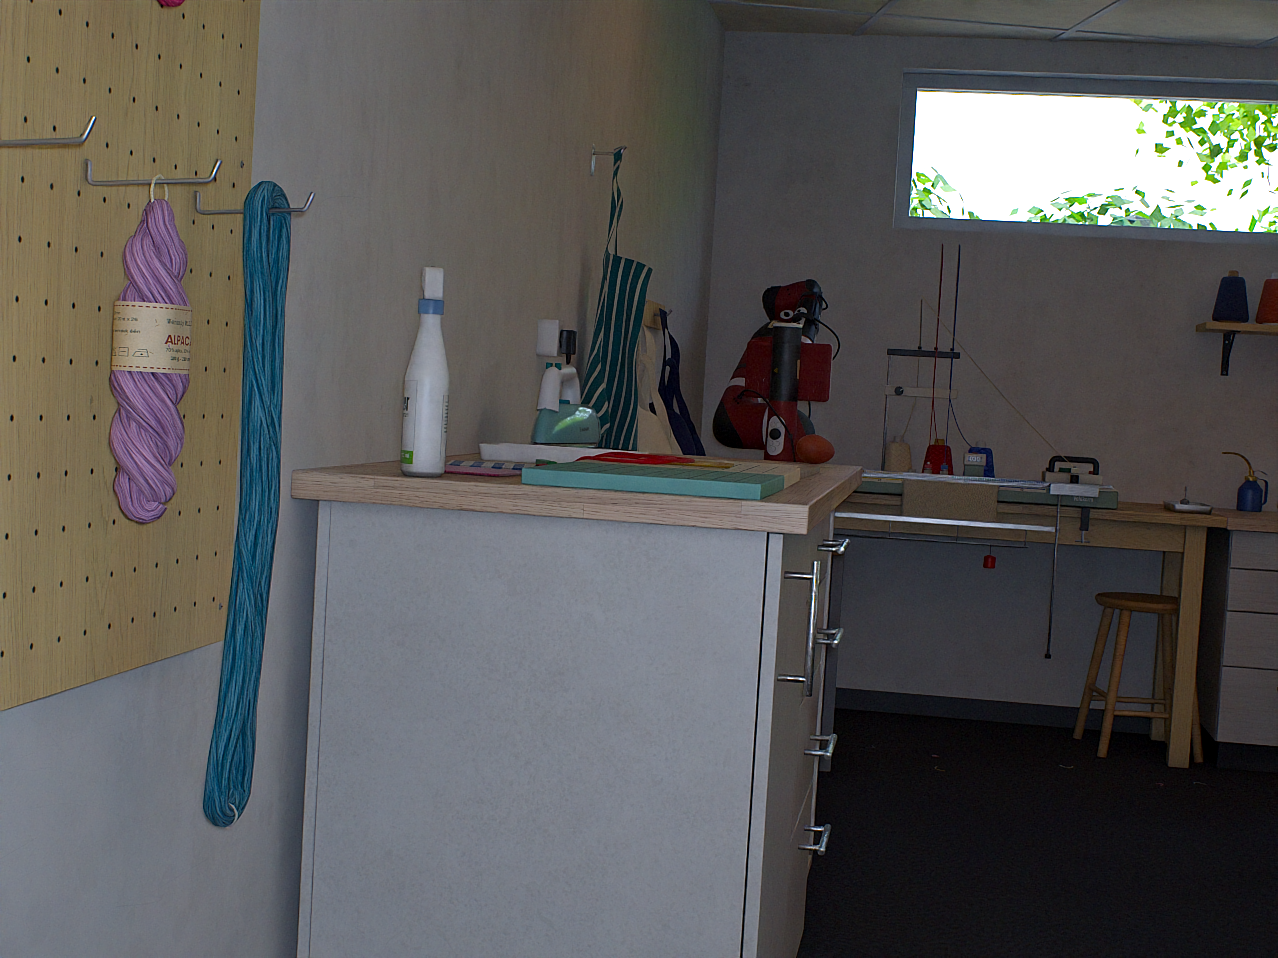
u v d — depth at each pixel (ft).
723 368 19.914
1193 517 17.233
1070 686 19.412
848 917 11.731
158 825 6.295
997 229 19.654
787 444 16.327
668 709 7.213
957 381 19.495
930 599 19.628
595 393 12.715
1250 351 18.973
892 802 15.239
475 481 7.305
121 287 5.527
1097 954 11.213
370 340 8.280
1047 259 19.289
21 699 5.075
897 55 19.474
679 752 7.211
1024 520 17.700
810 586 7.240
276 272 6.022
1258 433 18.990
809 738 9.688
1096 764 17.427
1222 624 17.462
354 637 7.421
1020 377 19.382
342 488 7.338
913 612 19.664
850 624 19.783
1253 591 17.259
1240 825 15.088
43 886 5.478
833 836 13.918
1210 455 19.080
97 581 5.498
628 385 13.057
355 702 7.430
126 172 5.506
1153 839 14.409
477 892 7.373
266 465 5.941
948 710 19.623
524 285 11.211
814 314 18.491
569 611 7.266
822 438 11.678
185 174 5.932
